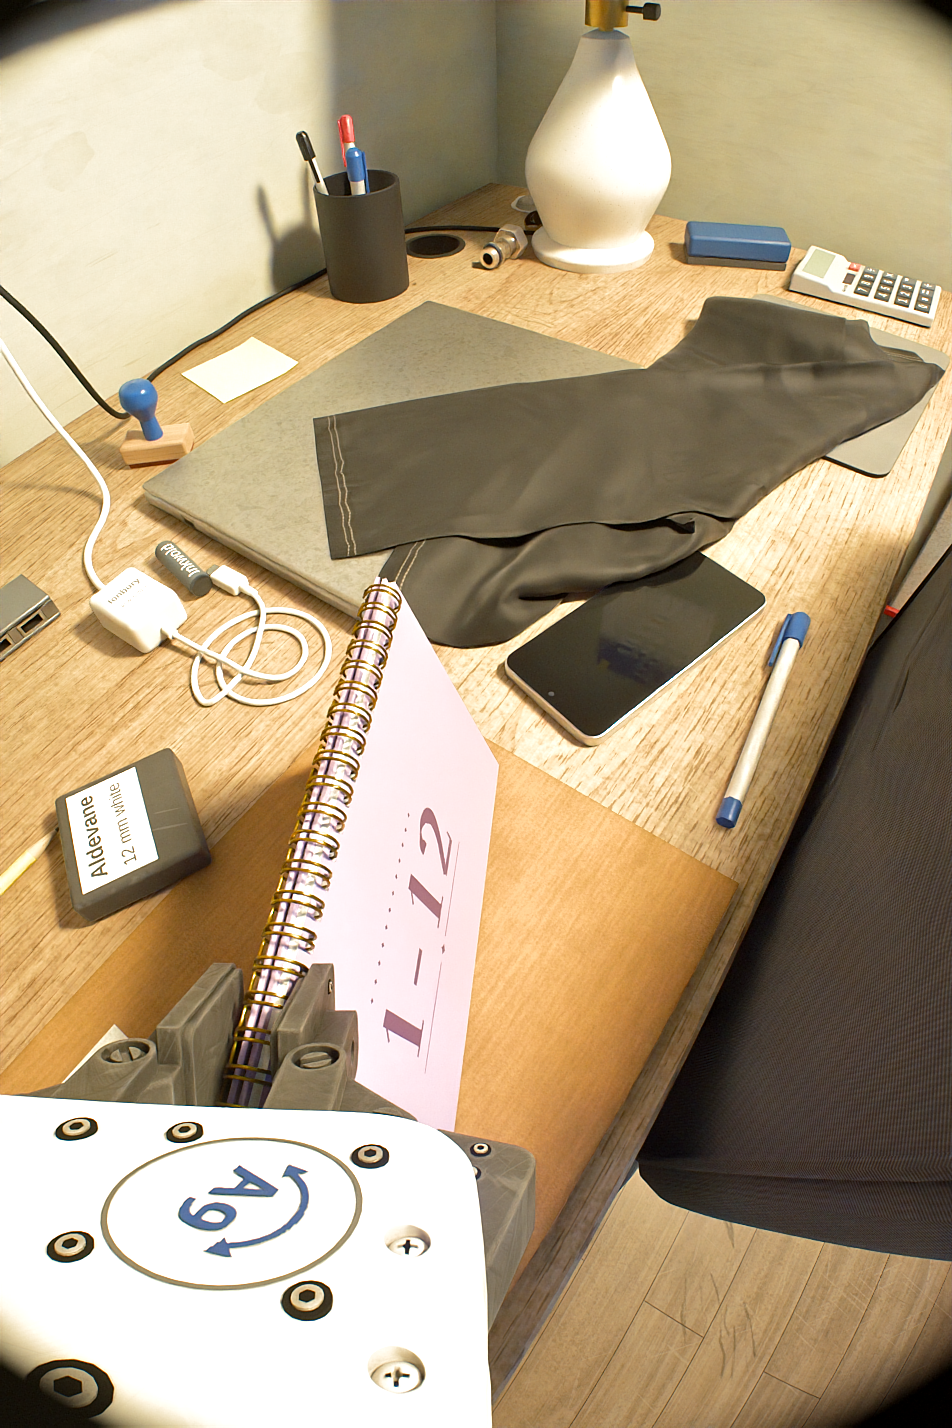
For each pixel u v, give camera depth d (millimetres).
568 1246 237
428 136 775
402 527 430
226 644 411
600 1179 249
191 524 469
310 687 388
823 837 311
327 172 687
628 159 603
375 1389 56
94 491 506
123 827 320
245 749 367
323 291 688
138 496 499
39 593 417
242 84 562
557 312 641
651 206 649
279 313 662
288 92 602
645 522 455
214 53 525
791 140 696
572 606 420
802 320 544
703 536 418
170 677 398
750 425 508
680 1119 319
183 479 475
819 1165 179
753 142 719
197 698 385
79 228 514
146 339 612
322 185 604
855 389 527
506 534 433
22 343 521
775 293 661
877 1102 170
